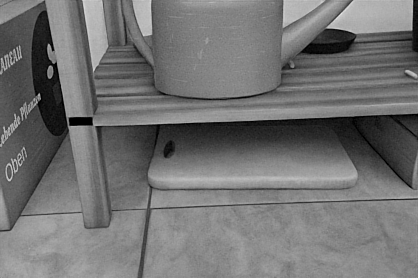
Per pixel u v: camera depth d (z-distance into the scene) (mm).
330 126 1118
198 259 682
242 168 873
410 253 690
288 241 716
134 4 1087
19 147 804
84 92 654
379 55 925
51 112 990
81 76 644
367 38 1057
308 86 769
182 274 654
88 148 692
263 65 714
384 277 645
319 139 983
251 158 910
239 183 844
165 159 913
